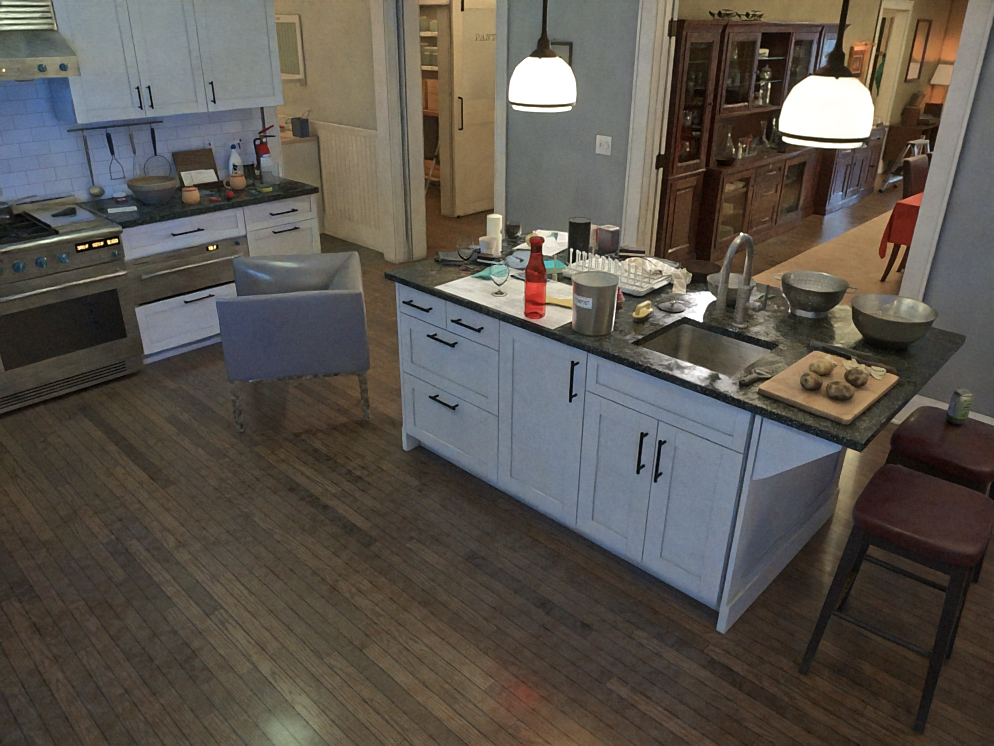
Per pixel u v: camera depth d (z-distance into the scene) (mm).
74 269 3888
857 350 2537
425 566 2879
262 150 4945
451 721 2243
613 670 2427
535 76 2845
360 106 6272
